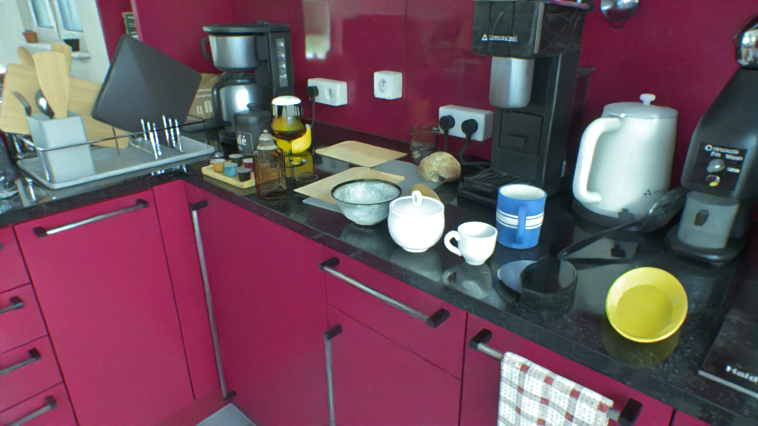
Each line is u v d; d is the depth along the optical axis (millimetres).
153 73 1355
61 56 1089
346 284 975
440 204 863
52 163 1154
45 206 1091
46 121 1121
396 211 837
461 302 751
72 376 1259
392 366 953
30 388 1194
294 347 1198
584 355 634
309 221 986
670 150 906
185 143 1505
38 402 1217
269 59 1442
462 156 1381
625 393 634
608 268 810
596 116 1113
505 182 1050
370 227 959
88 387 1298
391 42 1442
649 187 913
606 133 929
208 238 1344
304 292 1091
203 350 1536
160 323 1400
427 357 874
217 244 1317
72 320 1221
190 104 1454
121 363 1347
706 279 778
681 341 641
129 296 1311
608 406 608
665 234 924
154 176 1250
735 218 842
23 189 1160
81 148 1186
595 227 953
